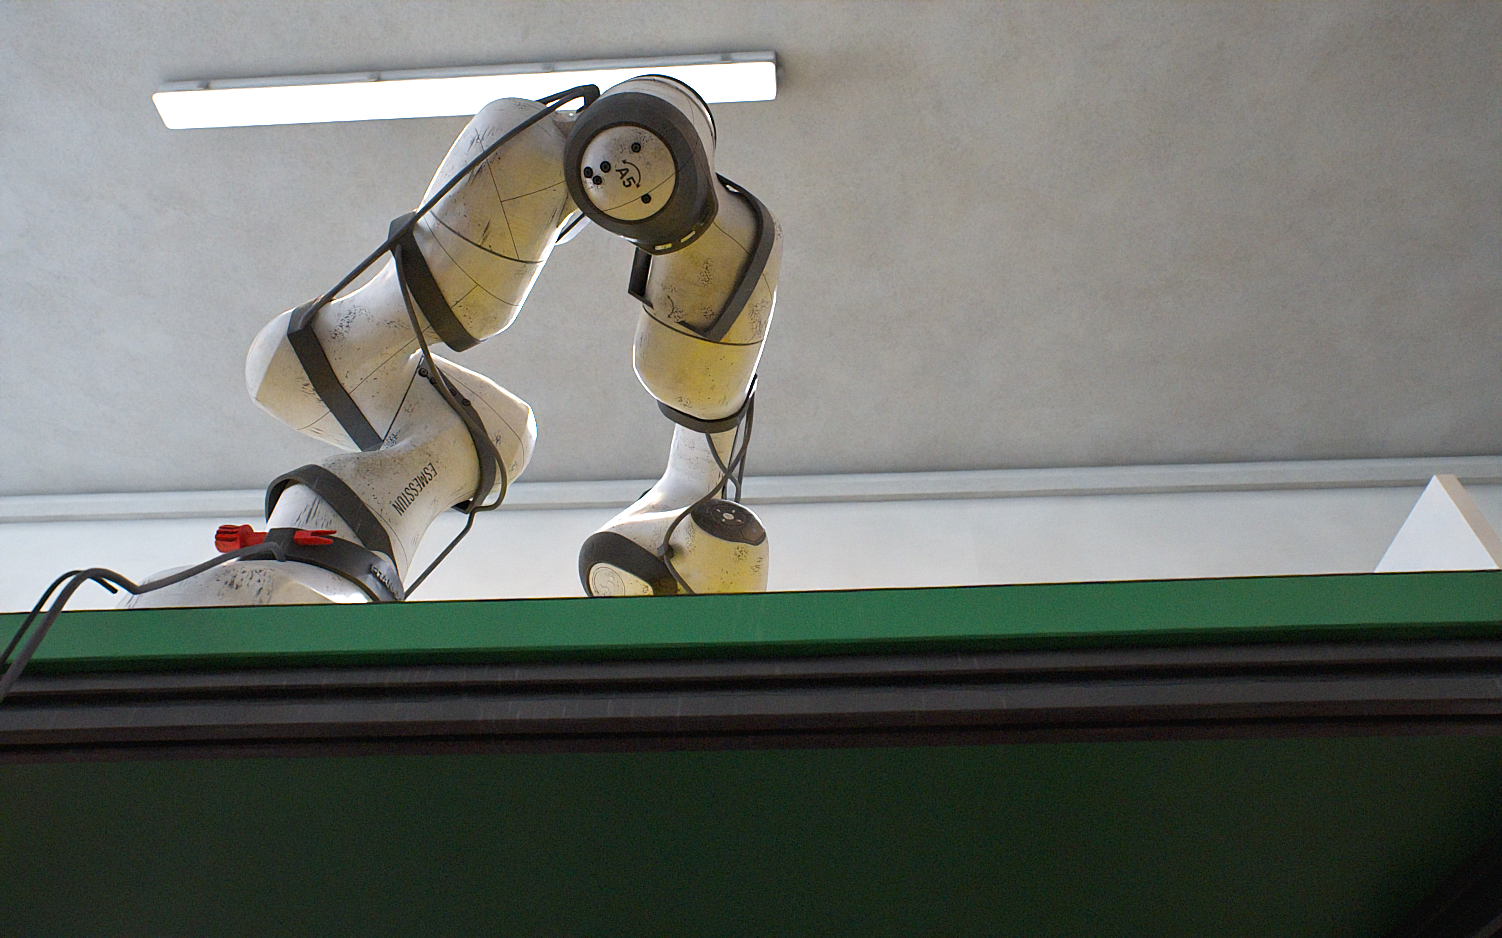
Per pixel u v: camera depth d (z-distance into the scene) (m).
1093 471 3.362
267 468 3.443
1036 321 2.941
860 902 0.710
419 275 0.772
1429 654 0.459
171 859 0.674
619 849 0.651
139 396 3.210
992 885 0.685
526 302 2.919
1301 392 3.123
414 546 0.771
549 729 0.471
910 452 3.338
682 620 0.491
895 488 3.304
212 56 2.406
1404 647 0.463
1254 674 0.466
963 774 0.570
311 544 0.674
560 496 3.363
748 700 0.467
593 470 3.423
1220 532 3.138
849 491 3.306
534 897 0.713
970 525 3.219
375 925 0.758
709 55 2.373
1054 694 0.458
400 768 0.576
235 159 2.602
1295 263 2.782
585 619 0.495
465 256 0.766
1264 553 3.067
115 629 0.511
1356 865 0.651
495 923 0.752
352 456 0.758
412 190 2.660
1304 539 3.098
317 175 2.632
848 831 0.626
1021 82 2.424
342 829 0.637
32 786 0.598
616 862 0.667
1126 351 3.016
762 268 0.780
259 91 2.384
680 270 0.778
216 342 3.044
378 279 0.808
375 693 0.492
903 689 0.474
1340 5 2.283
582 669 0.485
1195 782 0.574
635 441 3.320
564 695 0.484
